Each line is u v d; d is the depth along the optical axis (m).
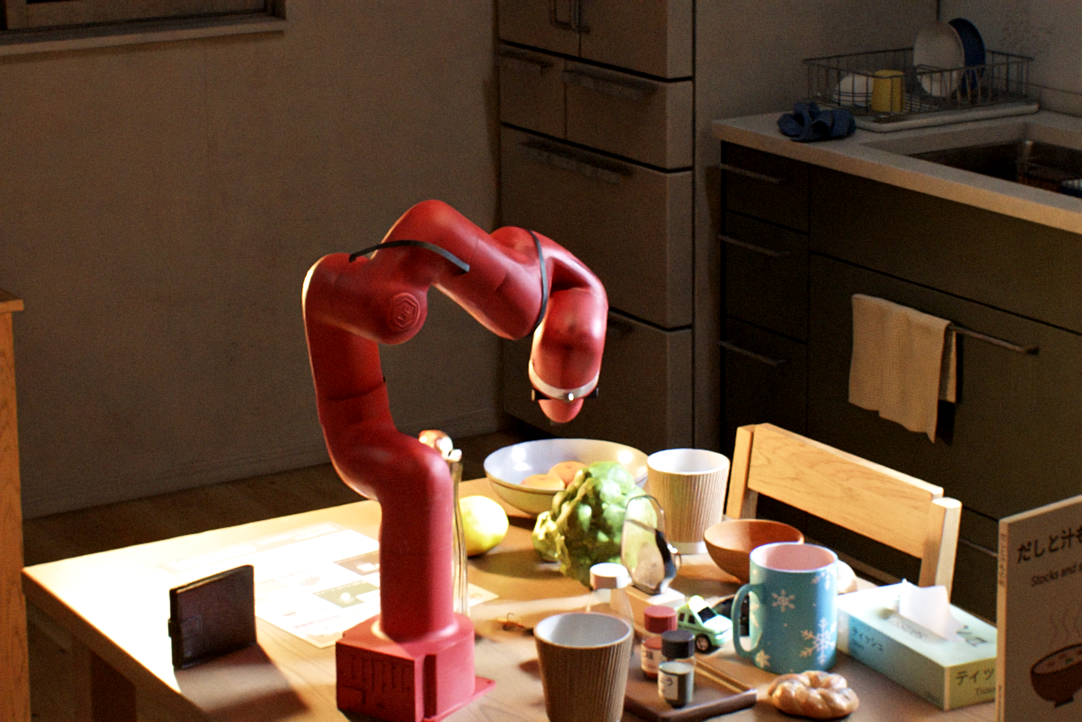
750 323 5.520
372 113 5.971
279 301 5.934
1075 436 4.697
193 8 5.771
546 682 2.796
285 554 3.374
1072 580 2.759
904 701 2.896
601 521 3.204
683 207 5.567
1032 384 4.777
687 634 2.869
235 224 5.845
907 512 3.376
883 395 5.066
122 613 3.183
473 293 2.847
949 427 4.991
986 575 4.952
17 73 5.529
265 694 2.934
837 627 3.041
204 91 5.751
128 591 3.256
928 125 5.393
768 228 5.411
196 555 3.376
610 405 5.833
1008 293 4.803
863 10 5.717
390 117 5.996
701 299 5.631
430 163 6.070
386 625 2.890
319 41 5.872
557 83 5.865
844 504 3.474
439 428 6.200
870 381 5.106
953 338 4.913
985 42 5.723
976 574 4.976
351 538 3.430
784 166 5.339
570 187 5.869
